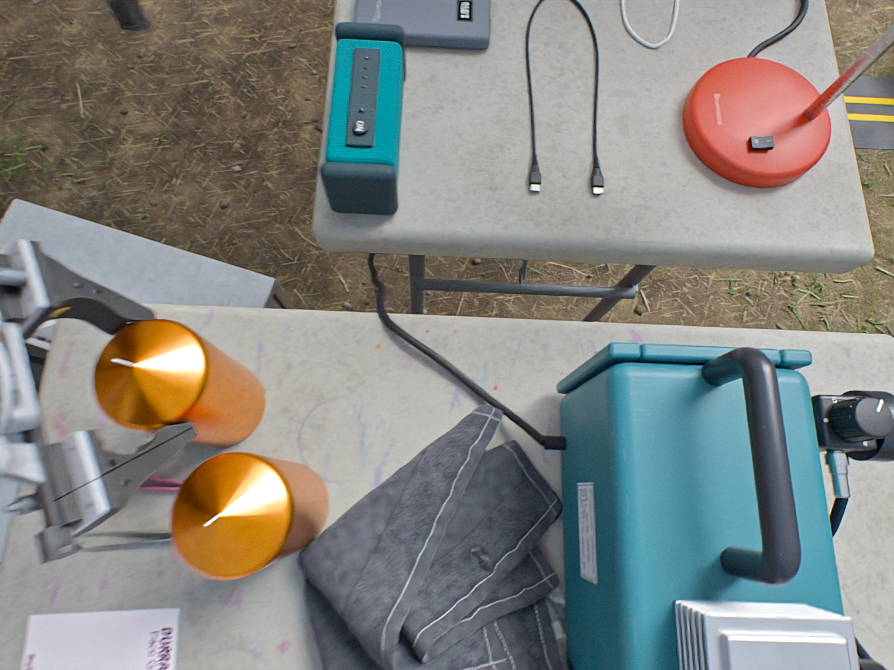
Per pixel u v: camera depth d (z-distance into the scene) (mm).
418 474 420
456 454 426
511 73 556
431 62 556
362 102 461
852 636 258
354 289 1271
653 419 316
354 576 374
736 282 1309
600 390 341
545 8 580
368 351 472
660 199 522
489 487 425
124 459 287
